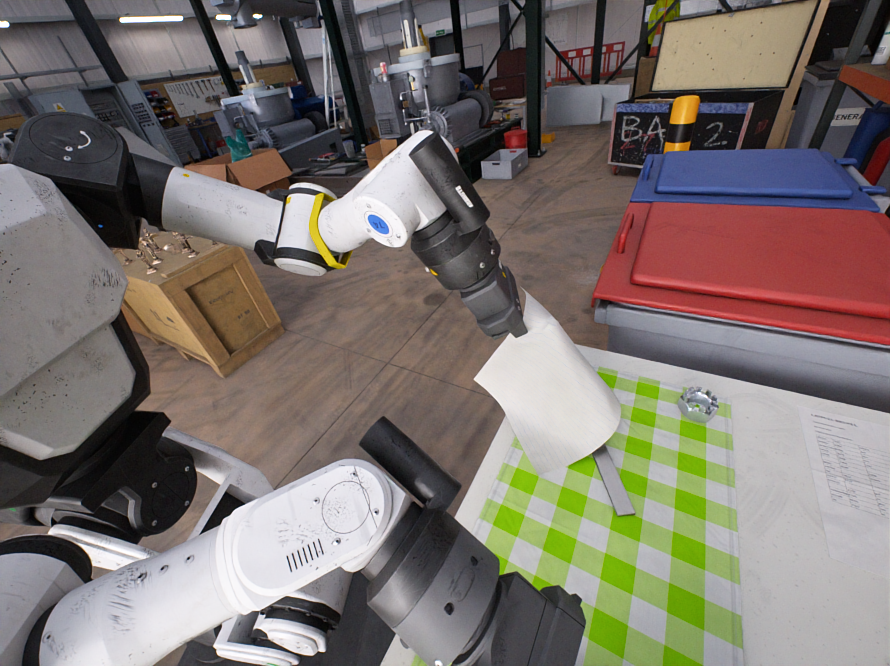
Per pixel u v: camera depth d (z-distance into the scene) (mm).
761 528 426
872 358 535
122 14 8617
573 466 524
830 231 714
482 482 527
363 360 2020
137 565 255
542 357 520
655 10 6847
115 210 433
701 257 708
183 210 473
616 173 3892
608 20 10971
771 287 602
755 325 595
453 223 368
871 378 566
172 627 234
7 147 7325
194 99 10058
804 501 442
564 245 2769
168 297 1722
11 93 7269
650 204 1007
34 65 7584
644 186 1125
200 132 10418
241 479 566
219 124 5485
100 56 8294
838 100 1556
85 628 222
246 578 226
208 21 6693
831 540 405
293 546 236
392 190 333
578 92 6106
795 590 376
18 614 225
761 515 437
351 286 2750
